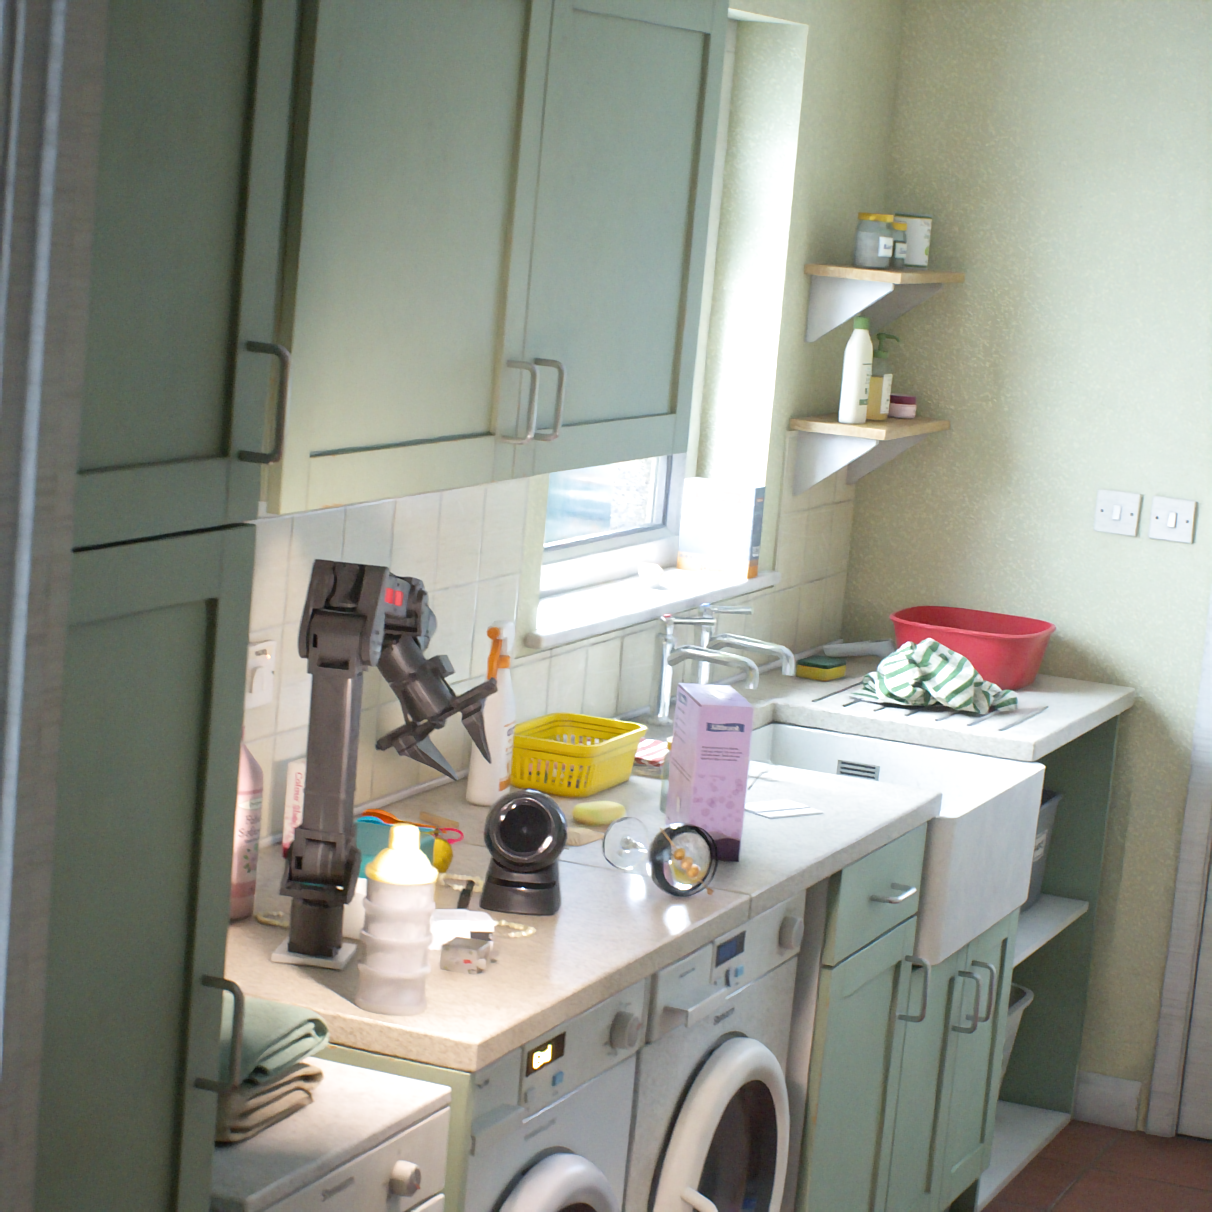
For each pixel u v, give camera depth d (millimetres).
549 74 3882
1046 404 6139
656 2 4166
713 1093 4142
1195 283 5999
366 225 3504
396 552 4394
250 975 3514
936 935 4939
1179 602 6077
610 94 4087
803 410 5946
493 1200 3585
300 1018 3172
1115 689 6066
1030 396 6150
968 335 6186
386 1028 3375
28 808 2086
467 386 3809
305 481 3439
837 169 5934
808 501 6027
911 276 5816
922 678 5626
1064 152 6072
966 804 5021
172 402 2590
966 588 6242
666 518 5798
